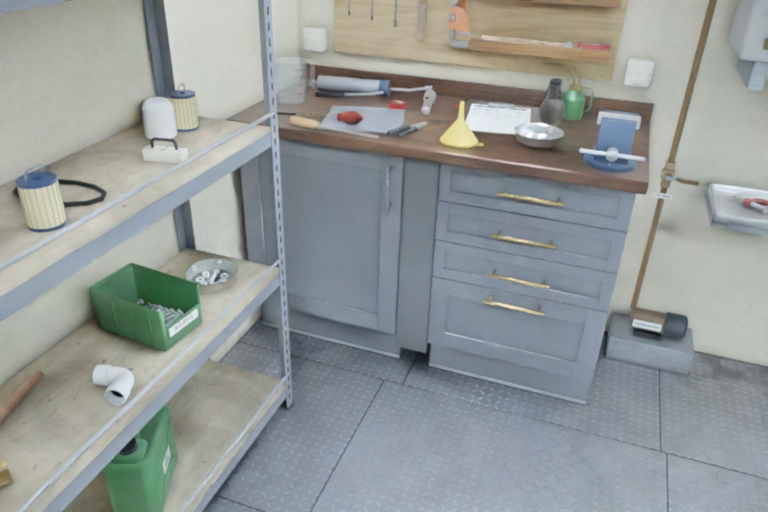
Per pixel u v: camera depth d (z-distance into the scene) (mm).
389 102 2305
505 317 2200
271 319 2661
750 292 2423
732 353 2557
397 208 2142
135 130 1737
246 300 1849
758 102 2130
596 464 2072
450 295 2236
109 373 1497
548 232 2005
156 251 1979
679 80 2181
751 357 2538
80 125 1597
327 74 2591
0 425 1402
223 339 1736
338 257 2328
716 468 2070
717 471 2060
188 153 1599
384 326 2389
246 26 2209
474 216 2059
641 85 2189
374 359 2505
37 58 1442
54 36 1474
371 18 2380
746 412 2300
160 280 1746
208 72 2054
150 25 1754
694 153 2269
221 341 1728
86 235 1216
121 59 1685
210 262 1965
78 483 1295
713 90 2159
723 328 2523
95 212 1191
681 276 2487
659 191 2370
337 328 2560
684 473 2049
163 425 1757
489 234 2078
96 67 1610
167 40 1784
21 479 1277
